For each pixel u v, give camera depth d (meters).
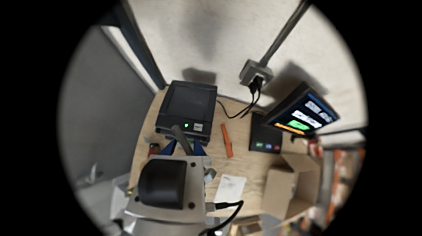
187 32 0.180
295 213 0.201
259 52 0.201
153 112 0.413
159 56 0.277
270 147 0.416
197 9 0.114
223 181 0.363
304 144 0.486
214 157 0.393
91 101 0.178
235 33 0.166
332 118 0.156
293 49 0.144
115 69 0.249
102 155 0.253
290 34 0.112
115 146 0.347
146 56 0.236
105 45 0.147
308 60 0.145
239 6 0.096
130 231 0.238
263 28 0.129
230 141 0.424
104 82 0.217
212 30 0.169
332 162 0.738
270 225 0.900
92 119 0.196
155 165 0.058
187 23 0.152
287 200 0.219
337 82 0.132
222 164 0.387
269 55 0.183
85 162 0.155
